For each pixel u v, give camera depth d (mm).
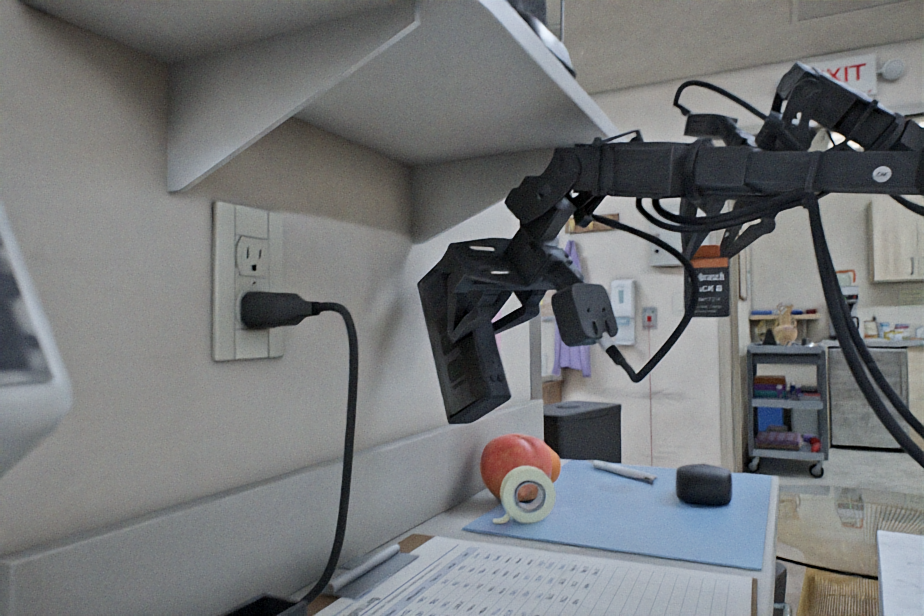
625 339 3702
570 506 749
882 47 3202
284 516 509
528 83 486
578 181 532
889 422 380
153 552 404
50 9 366
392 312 688
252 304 483
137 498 416
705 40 3122
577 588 509
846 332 396
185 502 445
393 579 531
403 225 712
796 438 4766
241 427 496
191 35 401
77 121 386
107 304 400
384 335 674
